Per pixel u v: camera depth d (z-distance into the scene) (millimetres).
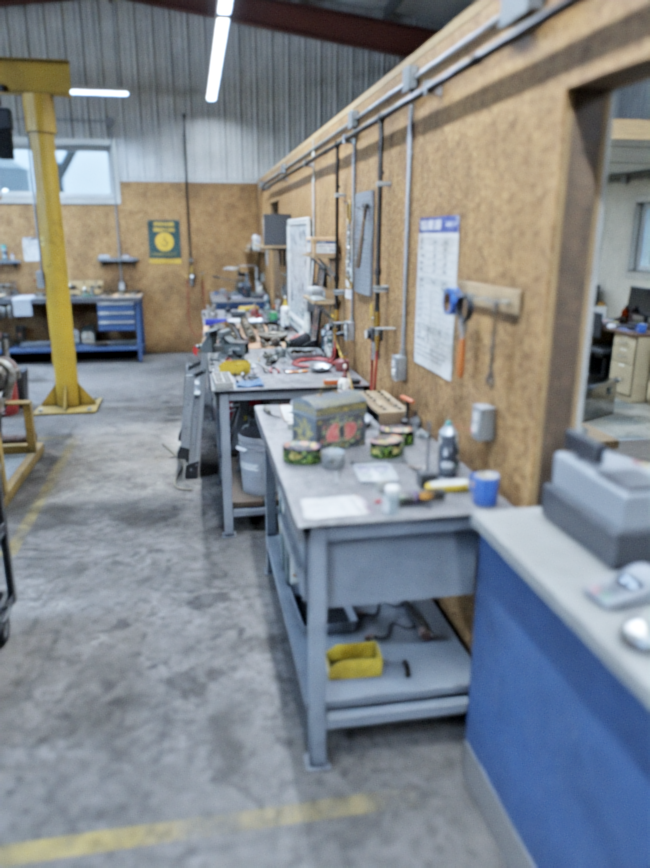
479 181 2343
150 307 10128
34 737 2458
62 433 6194
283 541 3171
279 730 2495
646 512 1641
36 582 3552
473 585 2304
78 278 9843
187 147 9655
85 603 3349
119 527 4216
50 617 3226
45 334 9967
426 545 2230
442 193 2691
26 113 6258
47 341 9746
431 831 2075
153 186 9694
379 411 3111
